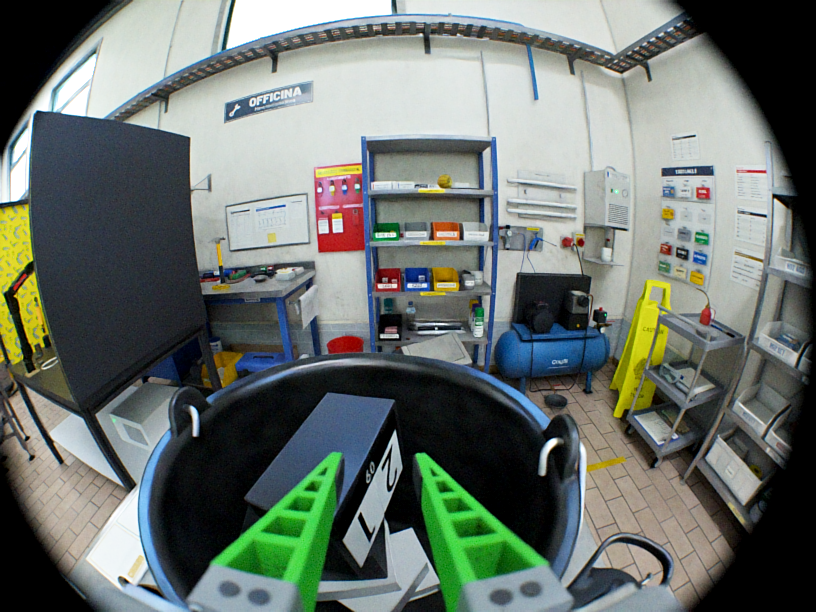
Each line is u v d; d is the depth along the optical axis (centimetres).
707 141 85.3
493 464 24.4
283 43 156.3
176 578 7.9
